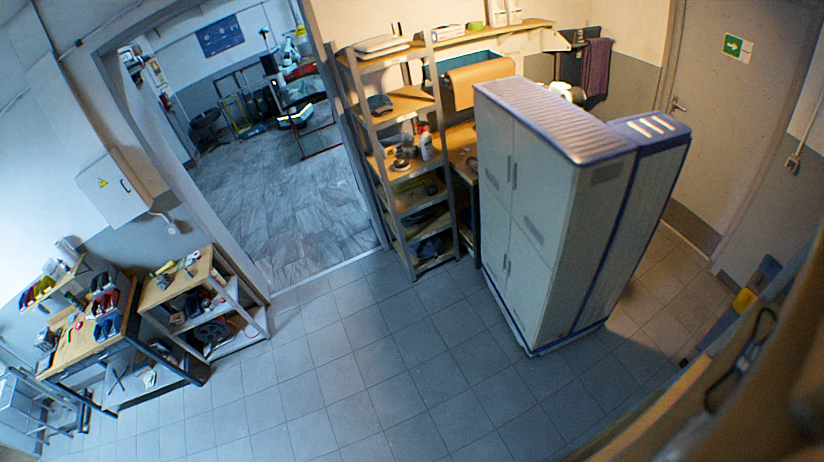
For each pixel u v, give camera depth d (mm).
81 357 1376
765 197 1294
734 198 1614
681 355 1592
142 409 1958
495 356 1927
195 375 2157
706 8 1194
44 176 1141
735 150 1480
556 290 1275
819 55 628
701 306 1764
